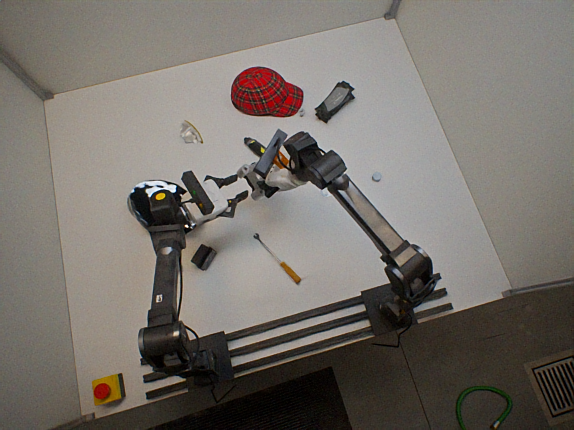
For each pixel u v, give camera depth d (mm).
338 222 1331
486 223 1314
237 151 1406
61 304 1222
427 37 1369
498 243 1277
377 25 1556
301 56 1517
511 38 989
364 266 1289
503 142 1123
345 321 1221
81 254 1304
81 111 1454
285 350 1217
